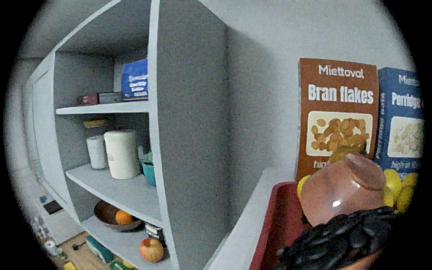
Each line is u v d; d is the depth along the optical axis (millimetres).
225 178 577
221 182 546
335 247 73
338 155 278
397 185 197
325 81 327
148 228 522
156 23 259
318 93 336
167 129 306
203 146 429
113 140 506
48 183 735
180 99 336
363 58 388
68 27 783
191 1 340
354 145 321
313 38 445
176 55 314
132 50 687
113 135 506
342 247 67
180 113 339
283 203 304
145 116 700
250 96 550
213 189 493
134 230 594
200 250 431
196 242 409
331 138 339
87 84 626
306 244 96
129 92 495
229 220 644
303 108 352
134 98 489
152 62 271
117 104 335
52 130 519
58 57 477
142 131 718
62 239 896
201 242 435
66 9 576
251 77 540
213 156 483
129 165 537
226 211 607
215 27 459
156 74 272
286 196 320
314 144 354
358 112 309
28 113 809
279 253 108
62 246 858
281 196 316
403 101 247
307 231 119
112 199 404
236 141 589
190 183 380
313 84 337
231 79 565
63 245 874
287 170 467
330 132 338
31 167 1013
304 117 354
